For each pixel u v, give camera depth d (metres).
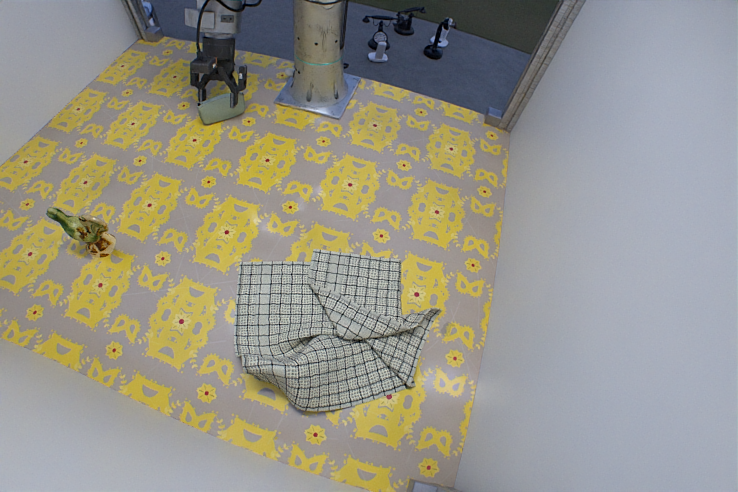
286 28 2.333
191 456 0.352
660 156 0.313
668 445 0.217
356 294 0.690
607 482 0.254
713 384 0.202
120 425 0.348
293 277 0.696
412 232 0.774
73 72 0.843
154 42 1.012
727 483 0.181
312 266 0.707
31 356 0.514
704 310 0.223
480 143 0.922
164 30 2.239
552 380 0.396
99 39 0.882
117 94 0.890
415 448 0.576
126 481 0.213
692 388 0.214
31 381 0.366
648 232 0.305
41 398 0.318
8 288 0.616
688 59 0.305
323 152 0.850
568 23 0.652
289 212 0.765
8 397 0.285
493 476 0.439
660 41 0.354
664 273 0.271
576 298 0.406
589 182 0.451
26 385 0.342
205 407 0.570
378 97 0.962
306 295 0.683
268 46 2.213
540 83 0.782
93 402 0.396
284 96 0.915
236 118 0.878
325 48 0.771
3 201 0.702
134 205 0.734
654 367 0.250
